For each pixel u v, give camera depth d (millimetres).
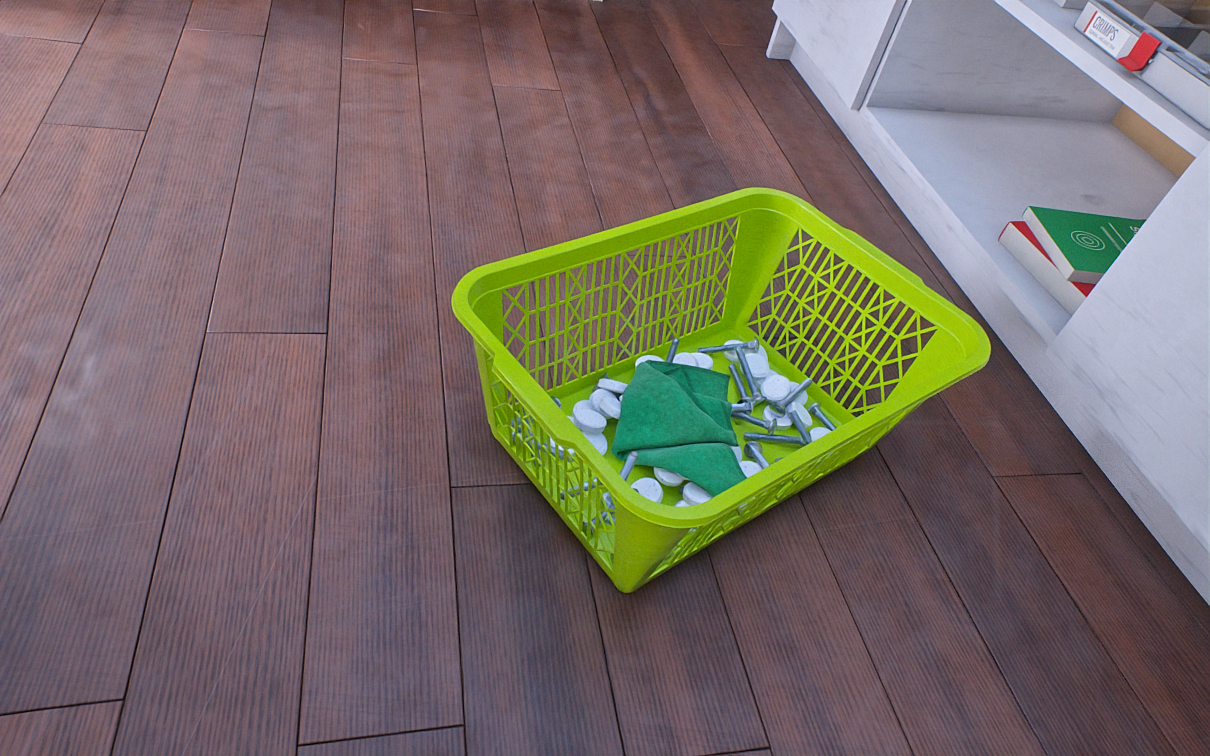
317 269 1056
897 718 756
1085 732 779
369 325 1000
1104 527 971
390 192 1206
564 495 795
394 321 1012
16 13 1368
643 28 1808
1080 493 1005
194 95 1296
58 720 638
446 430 907
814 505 918
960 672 801
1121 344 929
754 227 1025
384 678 699
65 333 909
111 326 927
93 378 872
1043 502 983
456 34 1621
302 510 801
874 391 1075
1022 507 971
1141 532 976
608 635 761
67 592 707
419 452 874
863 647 800
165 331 936
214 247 1052
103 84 1271
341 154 1253
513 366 712
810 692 757
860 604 836
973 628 839
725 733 716
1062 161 1415
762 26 1935
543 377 988
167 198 1105
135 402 859
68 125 1182
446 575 776
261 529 779
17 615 688
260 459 835
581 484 741
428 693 696
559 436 664
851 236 964
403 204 1190
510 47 1623
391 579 764
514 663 727
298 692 680
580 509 776
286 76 1388
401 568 774
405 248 1119
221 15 1498
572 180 1321
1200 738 798
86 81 1268
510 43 1636
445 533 808
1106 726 787
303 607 732
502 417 913
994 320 1216
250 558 756
